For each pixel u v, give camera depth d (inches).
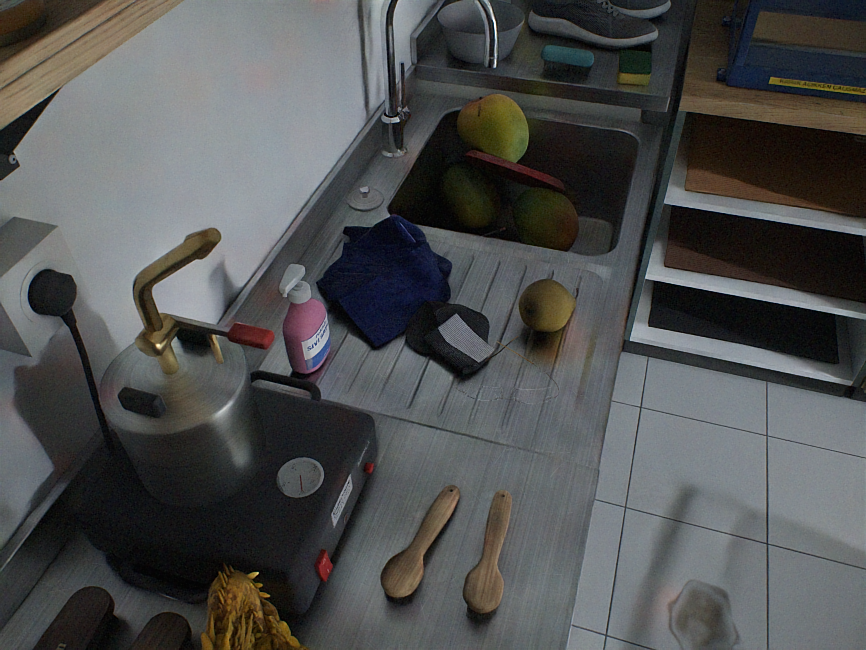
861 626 62.75
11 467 28.37
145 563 29.59
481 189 61.27
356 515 32.03
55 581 30.11
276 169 44.03
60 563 30.67
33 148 26.22
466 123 58.82
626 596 65.00
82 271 29.90
